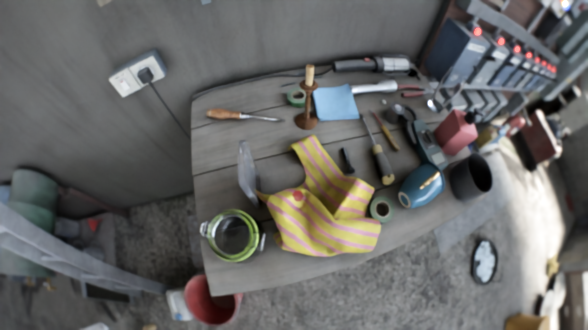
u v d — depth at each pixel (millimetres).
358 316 1028
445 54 516
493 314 837
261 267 410
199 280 977
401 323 973
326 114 549
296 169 495
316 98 563
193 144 530
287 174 491
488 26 412
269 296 1104
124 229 1251
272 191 476
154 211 1313
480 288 971
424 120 551
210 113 533
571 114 652
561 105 896
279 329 1014
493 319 815
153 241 1226
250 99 582
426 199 387
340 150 512
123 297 1026
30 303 731
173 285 1110
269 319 1043
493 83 613
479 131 1518
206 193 476
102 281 732
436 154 466
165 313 1021
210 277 399
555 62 452
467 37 382
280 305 1080
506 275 957
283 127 541
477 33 374
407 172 485
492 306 873
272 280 399
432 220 432
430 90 589
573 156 994
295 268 408
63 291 935
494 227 1157
